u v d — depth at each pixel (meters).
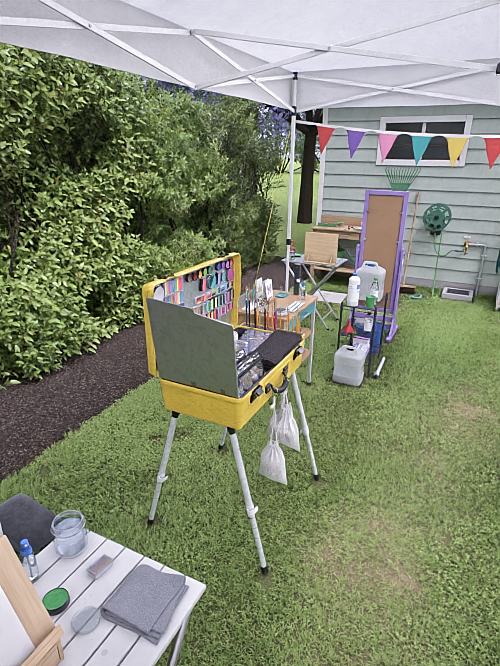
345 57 3.300
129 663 0.949
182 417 3.166
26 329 3.461
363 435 3.012
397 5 2.703
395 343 4.504
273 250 7.656
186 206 4.759
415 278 6.293
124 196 4.211
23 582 0.895
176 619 1.039
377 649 1.705
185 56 2.405
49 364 3.757
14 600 0.874
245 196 6.947
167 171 4.898
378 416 3.207
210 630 1.777
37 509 2.227
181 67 2.388
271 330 2.446
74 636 1.006
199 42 2.494
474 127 5.421
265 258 7.470
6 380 3.491
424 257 6.156
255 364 1.908
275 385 2.095
